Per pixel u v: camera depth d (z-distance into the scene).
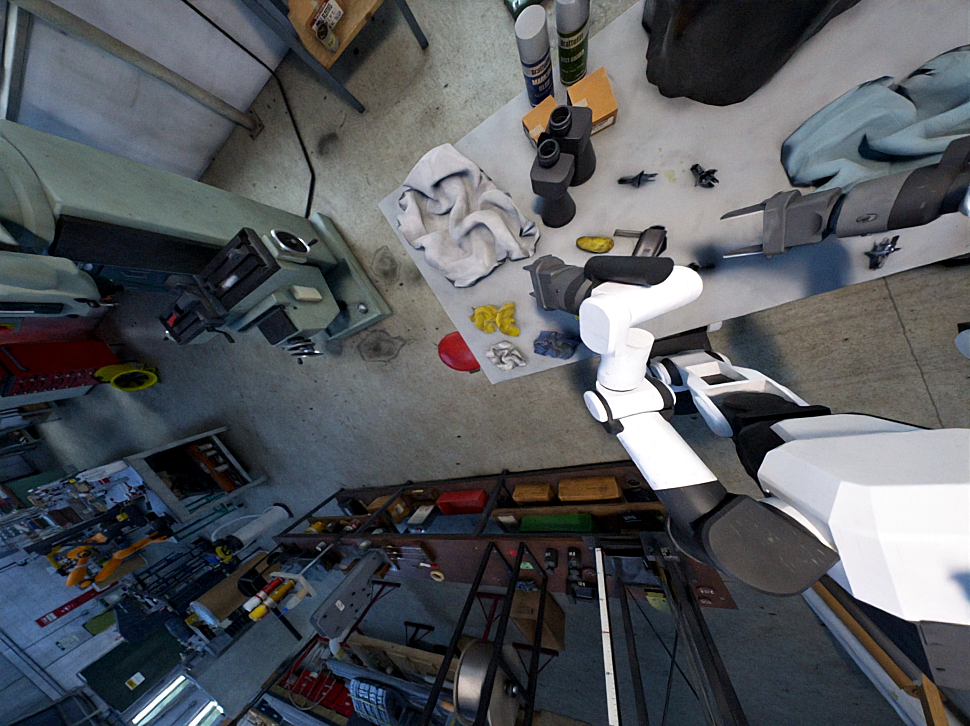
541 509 1.547
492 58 1.261
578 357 0.884
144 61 1.318
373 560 1.717
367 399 2.351
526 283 0.858
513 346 0.924
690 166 0.639
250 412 3.078
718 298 0.708
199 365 3.097
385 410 2.323
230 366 2.890
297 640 5.294
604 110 0.617
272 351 2.562
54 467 7.691
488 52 1.259
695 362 0.827
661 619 2.096
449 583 2.921
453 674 2.264
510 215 0.762
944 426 1.178
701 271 0.700
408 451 2.406
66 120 1.529
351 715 3.048
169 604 3.472
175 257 1.210
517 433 1.946
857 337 1.173
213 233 1.207
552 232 0.784
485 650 0.940
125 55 1.270
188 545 5.838
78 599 8.456
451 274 0.898
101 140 1.673
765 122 0.577
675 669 2.231
